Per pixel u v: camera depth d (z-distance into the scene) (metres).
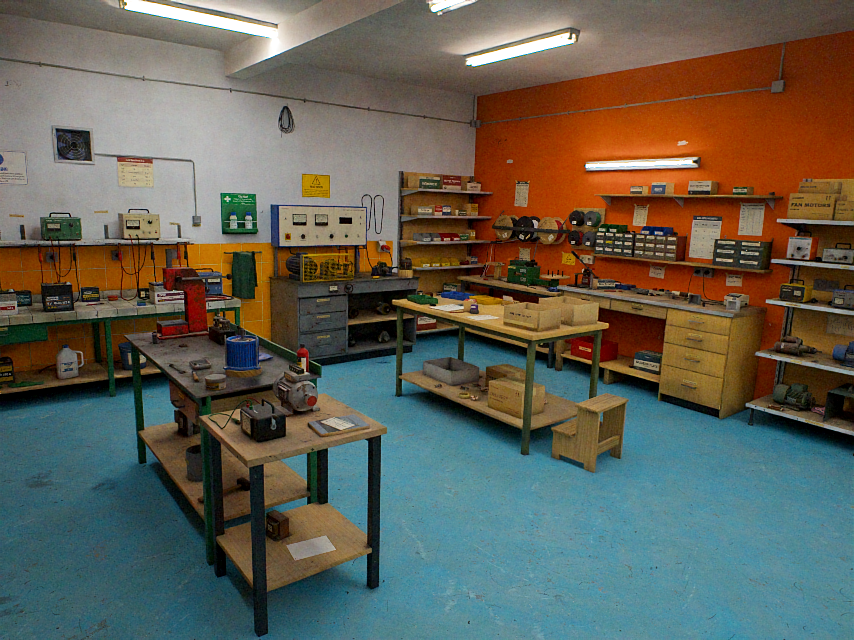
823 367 4.347
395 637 2.328
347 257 6.539
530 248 7.121
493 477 3.734
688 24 4.411
